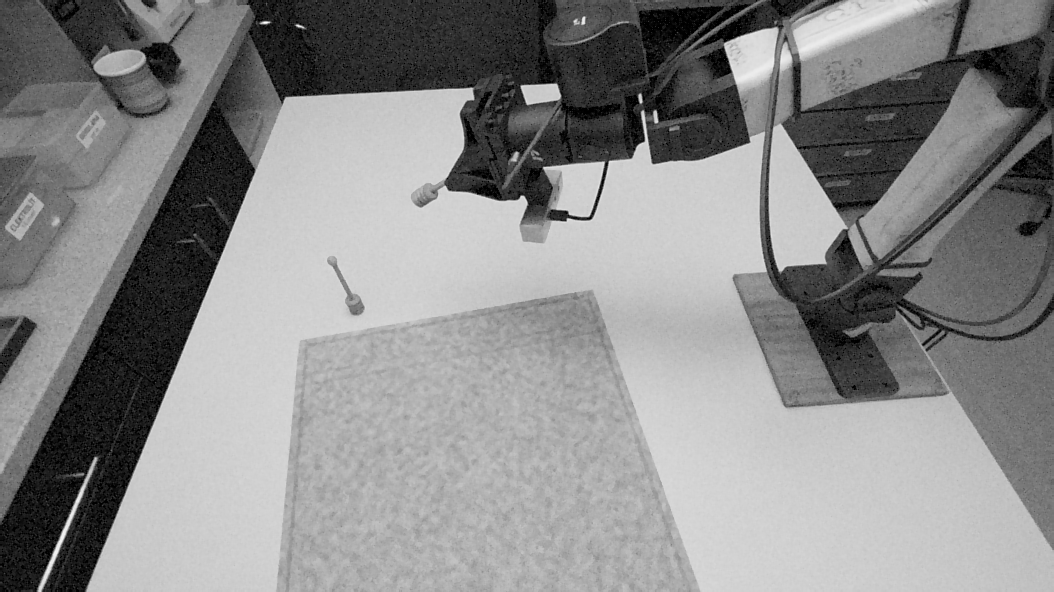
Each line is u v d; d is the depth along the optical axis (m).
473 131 0.430
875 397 0.586
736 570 0.487
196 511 0.525
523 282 0.707
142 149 0.847
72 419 0.634
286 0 1.651
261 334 0.658
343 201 0.813
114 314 0.718
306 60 1.787
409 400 0.595
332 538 0.504
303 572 0.486
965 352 1.611
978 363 1.587
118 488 0.697
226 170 1.053
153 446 0.568
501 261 0.731
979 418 1.476
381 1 1.748
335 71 1.932
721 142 0.393
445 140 0.909
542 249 0.745
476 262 0.731
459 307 0.682
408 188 0.830
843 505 0.523
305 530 0.509
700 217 0.783
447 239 0.759
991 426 1.461
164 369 0.811
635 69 0.366
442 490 0.532
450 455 0.554
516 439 0.565
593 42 0.343
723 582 0.481
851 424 0.576
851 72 0.350
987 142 0.383
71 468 0.627
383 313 0.677
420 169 0.860
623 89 0.371
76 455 0.635
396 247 0.750
